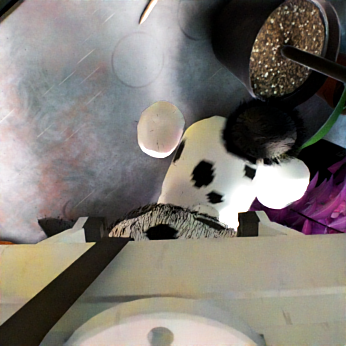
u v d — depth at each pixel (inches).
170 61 22.97
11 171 22.14
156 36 21.71
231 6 21.86
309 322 3.85
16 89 19.76
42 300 3.68
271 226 6.70
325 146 32.10
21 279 4.69
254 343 3.29
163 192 11.19
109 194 26.40
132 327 3.19
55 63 19.96
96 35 20.15
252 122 6.78
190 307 3.29
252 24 18.96
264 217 7.15
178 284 4.48
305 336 3.51
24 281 4.64
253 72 20.57
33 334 3.06
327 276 4.52
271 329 3.65
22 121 20.84
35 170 22.82
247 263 4.88
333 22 20.32
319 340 3.43
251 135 6.81
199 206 10.27
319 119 32.37
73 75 20.75
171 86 23.94
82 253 5.30
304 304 4.16
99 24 19.91
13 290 4.45
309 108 31.02
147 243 5.53
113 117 23.27
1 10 33.31
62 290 3.92
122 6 19.93
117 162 25.23
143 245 5.46
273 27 19.46
